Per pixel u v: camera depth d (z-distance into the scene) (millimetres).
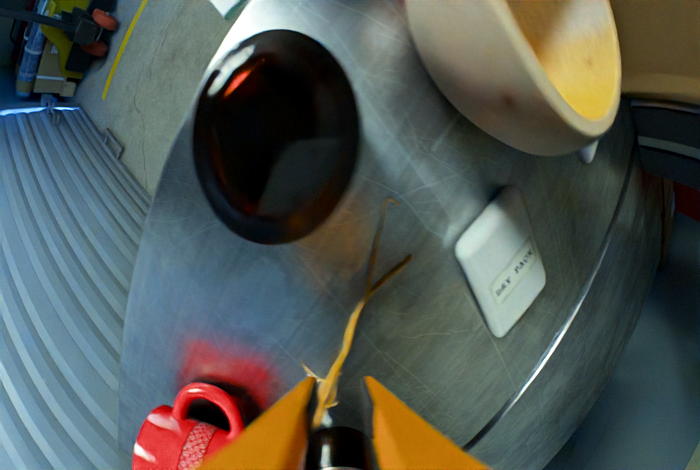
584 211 130
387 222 127
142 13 648
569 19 55
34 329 208
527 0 71
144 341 143
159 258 127
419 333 146
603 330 172
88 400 271
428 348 149
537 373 170
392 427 55
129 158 827
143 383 156
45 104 429
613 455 151
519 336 154
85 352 324
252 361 147
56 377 218
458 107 80
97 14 467
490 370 160
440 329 146
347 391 155
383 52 105
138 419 171
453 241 131
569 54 64
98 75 689
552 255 138
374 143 117
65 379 241
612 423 193
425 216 127
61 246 378
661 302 162
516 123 56
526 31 81
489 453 199
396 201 123
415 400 161
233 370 149
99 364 343
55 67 448
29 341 180
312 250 130
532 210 128
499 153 119
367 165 120
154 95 770
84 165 600
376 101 112
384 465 53
